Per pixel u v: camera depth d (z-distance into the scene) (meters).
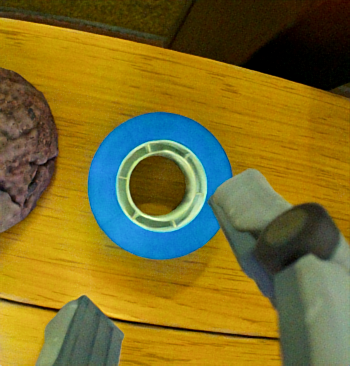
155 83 0.189
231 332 0.195
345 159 0.203
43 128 0.168
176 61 0.190
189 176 0.180
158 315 0.189
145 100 0.188
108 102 0.186
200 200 0.176
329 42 0.229
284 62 0.279
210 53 0.421
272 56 0.273
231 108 0.194
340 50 0.236
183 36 0.658
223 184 0.094
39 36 0.181
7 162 0.160
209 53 0.426
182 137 0.171
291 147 0.198
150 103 0.189
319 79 0.296
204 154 0.172
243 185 0.087
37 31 0.181
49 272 0.182
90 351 0.088
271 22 0.249
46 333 0.096
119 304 0.186
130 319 0.187
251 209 0.074
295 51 0.255
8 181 0.161
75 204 0.184
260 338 0.198
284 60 0.275
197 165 0.177
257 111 0.196
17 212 0.167
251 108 0.196
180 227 0.171
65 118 0.183
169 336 0.189
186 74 0.191
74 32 0.184
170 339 0.189
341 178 0.202
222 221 0.081
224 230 0.082
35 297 0.181
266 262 0.057
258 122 0.196
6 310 0.179
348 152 0.203
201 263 0.192
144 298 0.188
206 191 0.173
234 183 0.090
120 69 0.187
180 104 0.191
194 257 0.191
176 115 0.171
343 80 0.285
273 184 0.197
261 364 0.196
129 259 0.187
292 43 0.244
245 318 0.195
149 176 0.188
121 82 0.187
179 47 0.682
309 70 0.283
